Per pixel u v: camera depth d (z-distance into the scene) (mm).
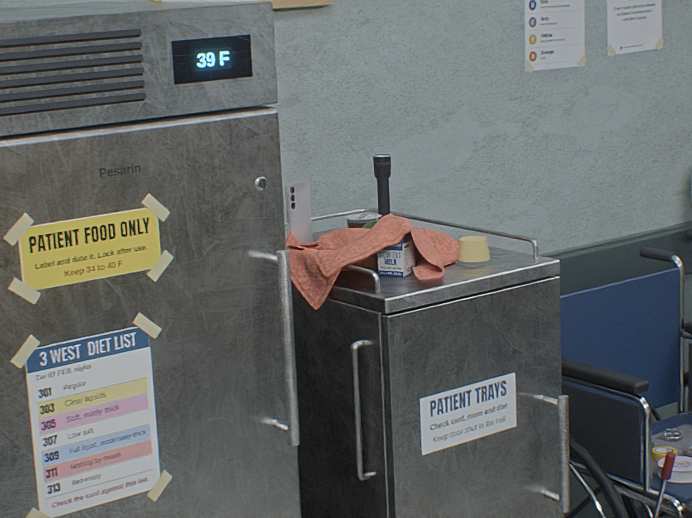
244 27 2365
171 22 2284
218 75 2347
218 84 2351
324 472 2851
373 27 3399
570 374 3377
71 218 2224
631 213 4018
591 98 3862
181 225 2342
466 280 2706
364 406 2701
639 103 3975
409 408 2662
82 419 2282
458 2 3542
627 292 3592
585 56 3827
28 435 2232
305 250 2811
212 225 2377
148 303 2326
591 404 3368
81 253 2240
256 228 2429
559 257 3874
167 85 2295
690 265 4170
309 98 3319
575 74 3814
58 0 2919
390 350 2616
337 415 2780
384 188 3139
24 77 2150
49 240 2205
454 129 3592
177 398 2384
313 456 2875
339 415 2775
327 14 3316
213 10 2326
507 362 2795
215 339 2412
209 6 2325
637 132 3987
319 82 3329
